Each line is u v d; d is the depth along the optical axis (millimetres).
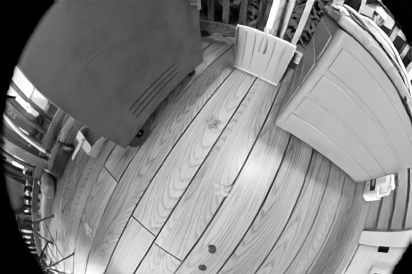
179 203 468
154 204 462
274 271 356
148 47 290
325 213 437
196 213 457
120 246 375
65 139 552
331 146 430
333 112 316
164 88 470
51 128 417
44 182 304
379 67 97
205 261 385
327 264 325
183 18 313
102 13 103
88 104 214
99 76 207
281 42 428
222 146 550
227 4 524
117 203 450
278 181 500
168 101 629
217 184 497
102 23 123
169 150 541
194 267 373
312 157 535
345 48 146
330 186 482
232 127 580
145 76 352
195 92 648
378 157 251
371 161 294
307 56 374
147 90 394
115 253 355
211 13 629
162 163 530
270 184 496
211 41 842
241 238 423
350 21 80
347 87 219
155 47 312
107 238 379
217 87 661
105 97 257
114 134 347
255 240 418
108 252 349
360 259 215
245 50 588
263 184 497
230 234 429
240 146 550
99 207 432
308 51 382
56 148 394
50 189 346
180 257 388
